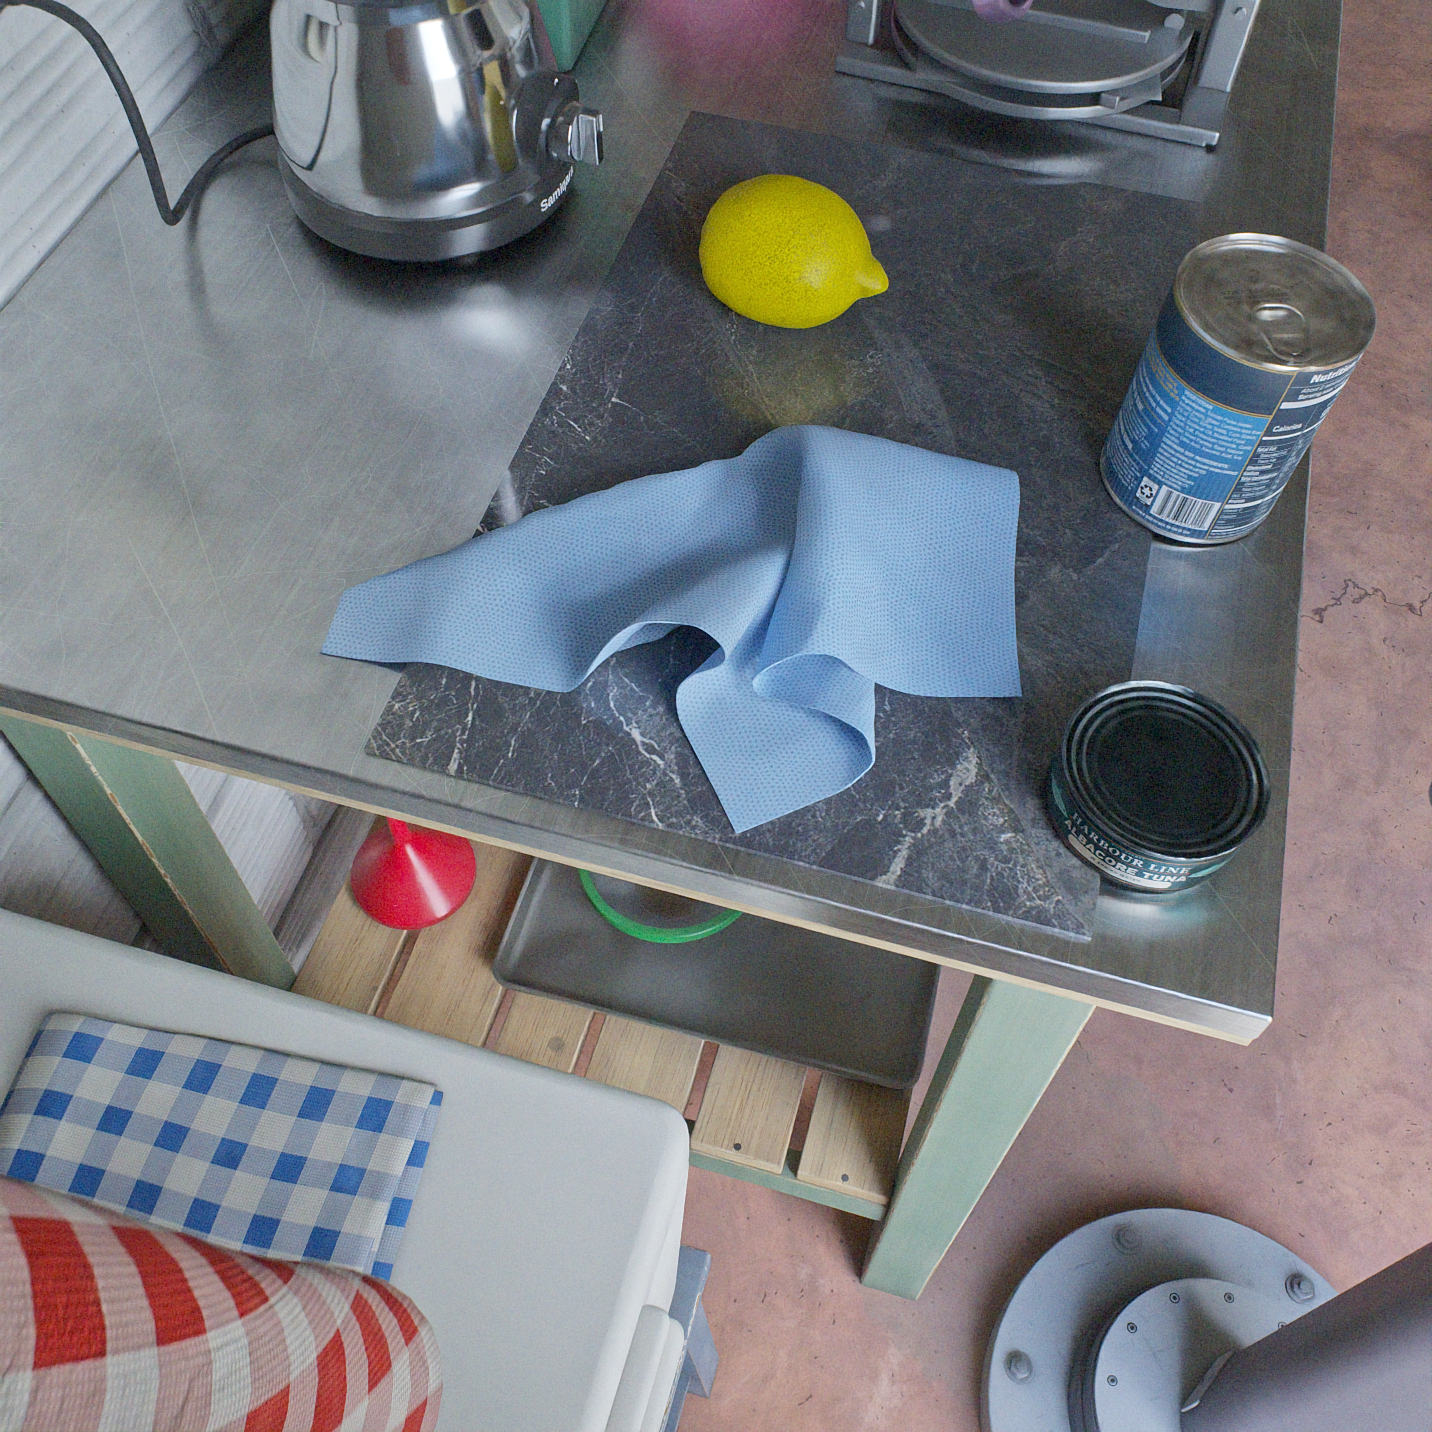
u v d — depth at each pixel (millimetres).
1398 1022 1447
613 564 656
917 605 647
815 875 578
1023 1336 1230
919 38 862
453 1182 657
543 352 753
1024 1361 1207
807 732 613
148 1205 644
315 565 668
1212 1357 1163
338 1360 258
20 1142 651
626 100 885
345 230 769
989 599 655
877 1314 1283
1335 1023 1445
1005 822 590
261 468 703
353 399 732
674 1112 680
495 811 594
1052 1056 772
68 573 664
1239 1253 1271
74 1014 690
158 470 702
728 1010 1178
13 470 701
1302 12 951
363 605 649
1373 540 1818
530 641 638
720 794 595
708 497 682
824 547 616
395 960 1211
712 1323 1277
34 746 825
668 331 760
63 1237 173
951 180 838
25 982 711
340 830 1415
